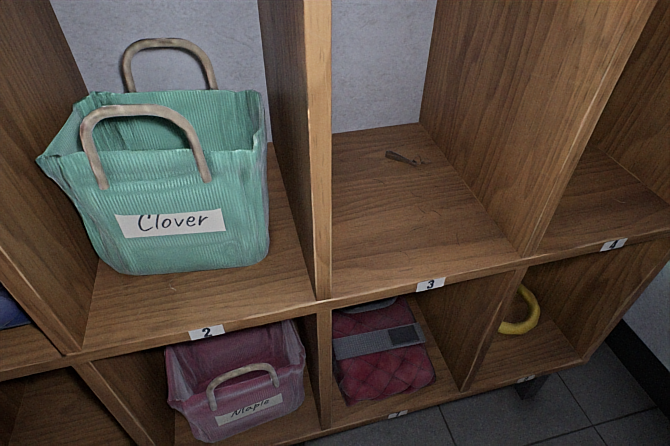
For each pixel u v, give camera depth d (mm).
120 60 550
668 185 584
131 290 471
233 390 597
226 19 550
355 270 497
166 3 521
